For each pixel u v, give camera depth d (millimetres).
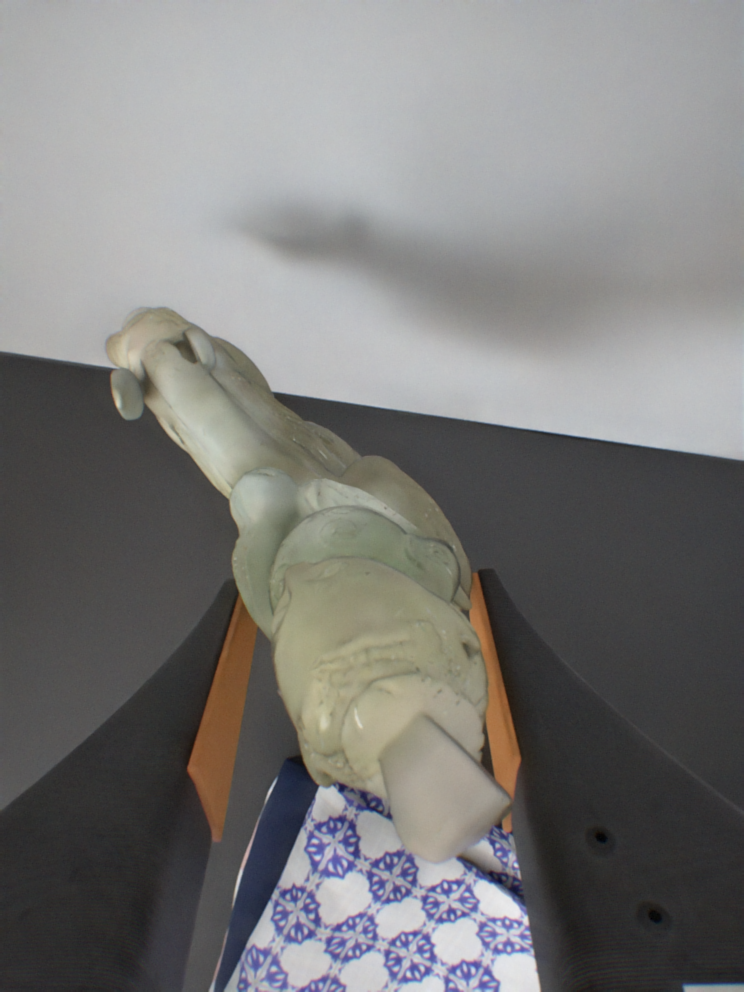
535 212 124
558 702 92
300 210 136
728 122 94
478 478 307
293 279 172
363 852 239
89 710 296
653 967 62
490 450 308
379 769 53
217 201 137
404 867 243
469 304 172
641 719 300
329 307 188
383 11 83
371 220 136
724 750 300
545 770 82
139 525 302
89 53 99
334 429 307
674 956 63
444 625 58
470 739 55
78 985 64
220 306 201
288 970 235
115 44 96
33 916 70
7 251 182
